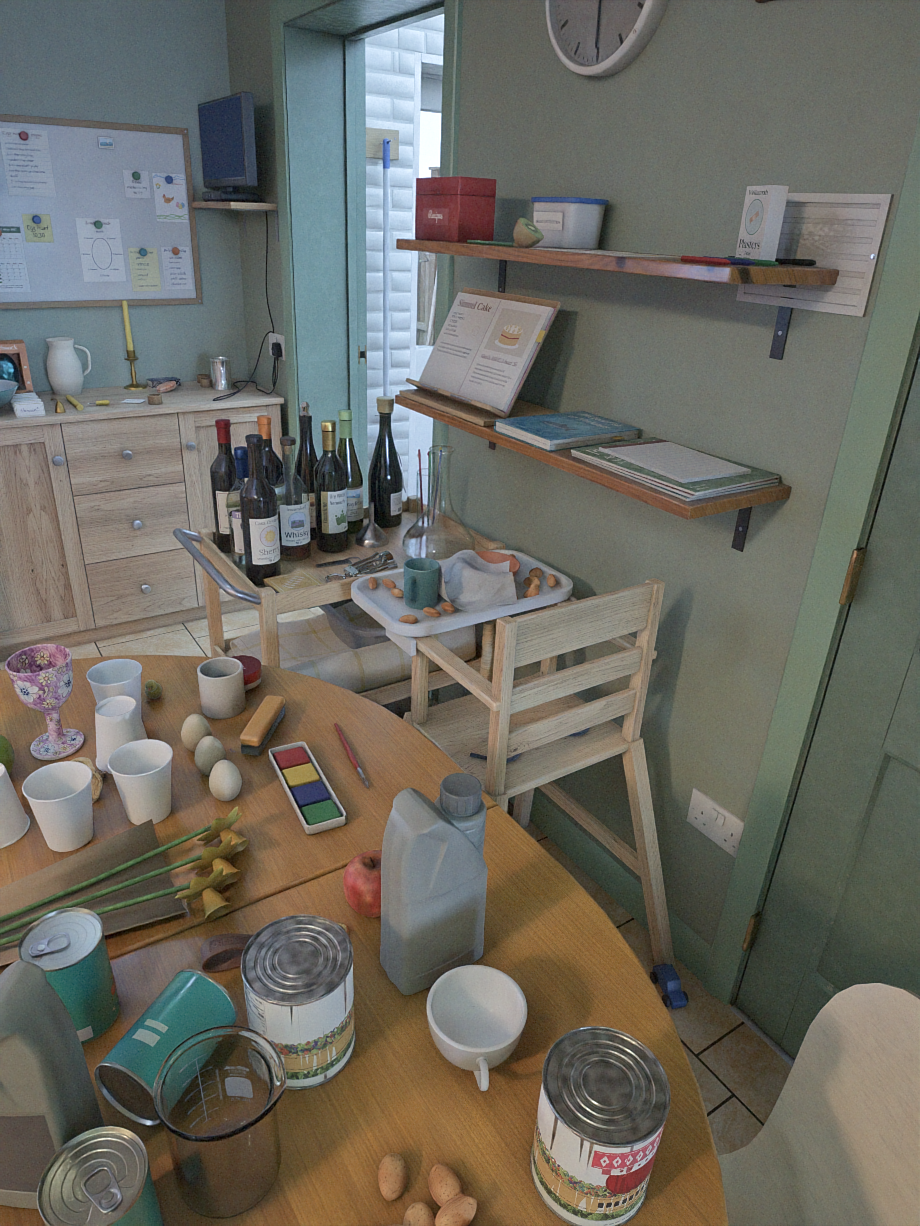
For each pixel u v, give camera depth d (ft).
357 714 4.303
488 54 5.597
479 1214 2.140
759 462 4.468
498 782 4.618
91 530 9.231
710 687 5.130
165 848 3.218
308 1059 2.381
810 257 3.934
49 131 8.685
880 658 4.107
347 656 6.023
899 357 3.669
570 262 4.244
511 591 5.361
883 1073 2.742
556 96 5.146
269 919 3.028
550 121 5.240
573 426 5.053
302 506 5.907
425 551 6.352
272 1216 2.114
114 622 9.808
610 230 5.014
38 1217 2.080
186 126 9.405
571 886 3.243
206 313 10.368
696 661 5.184
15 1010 1.840
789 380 4.204
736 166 4.188
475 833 2.606
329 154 8.767
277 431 9.990
